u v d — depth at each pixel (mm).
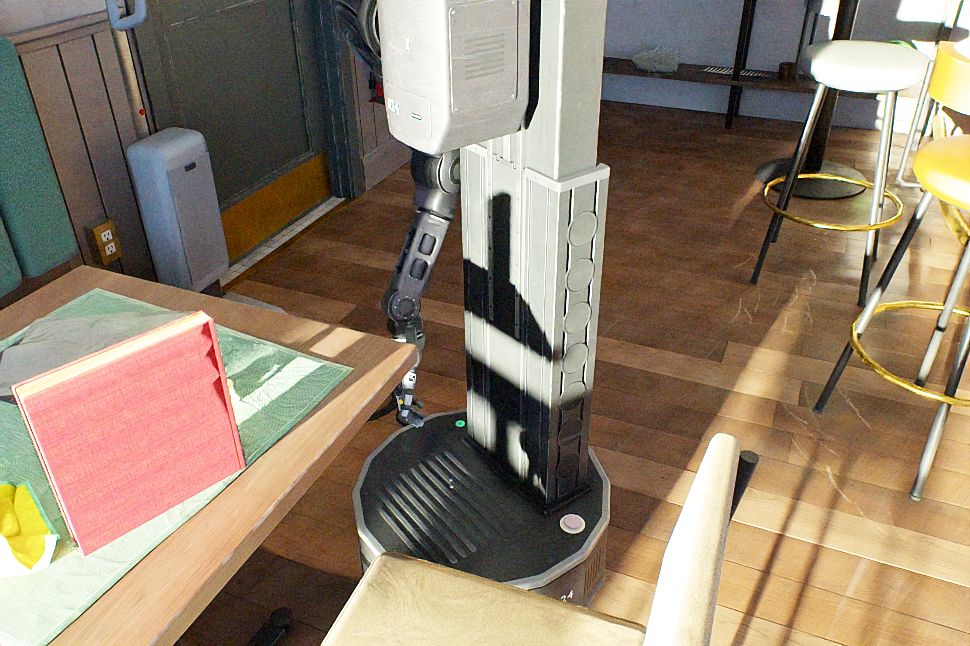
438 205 1444
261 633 1591
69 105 2094
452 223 3243
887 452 2068
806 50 2510
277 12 2907
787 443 2102
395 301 1457
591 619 1114
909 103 3966
